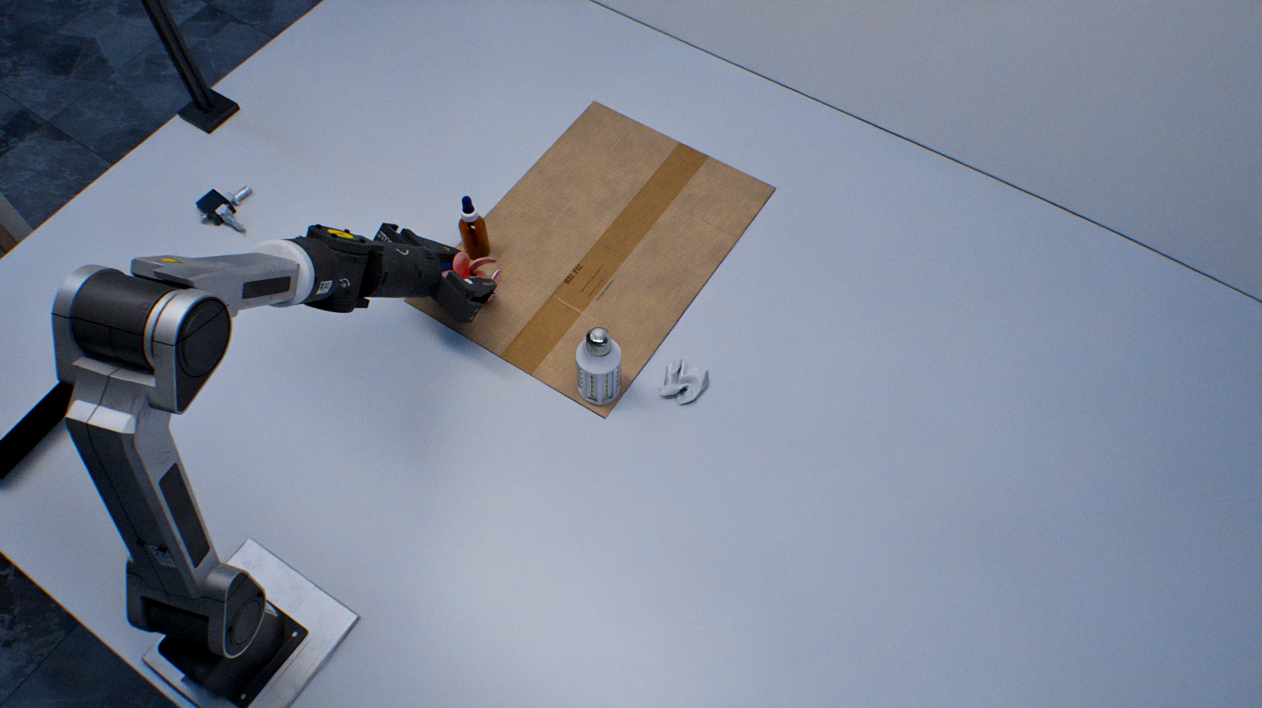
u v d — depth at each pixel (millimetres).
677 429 962
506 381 990
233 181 1135
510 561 883
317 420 961
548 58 1266
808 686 827
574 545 892
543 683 824
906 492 929
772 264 1083
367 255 809
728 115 1214
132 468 565
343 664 830
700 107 1221
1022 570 888
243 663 782
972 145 1143
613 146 1175
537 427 961
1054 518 918
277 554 883
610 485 927
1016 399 990
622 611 859
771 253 1091
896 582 880
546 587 870
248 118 1193
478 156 1166
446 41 1280
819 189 1147
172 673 813
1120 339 1034
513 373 996
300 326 1023
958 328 1038
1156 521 917
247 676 802
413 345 1013
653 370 1001
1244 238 1017
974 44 1033
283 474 928
